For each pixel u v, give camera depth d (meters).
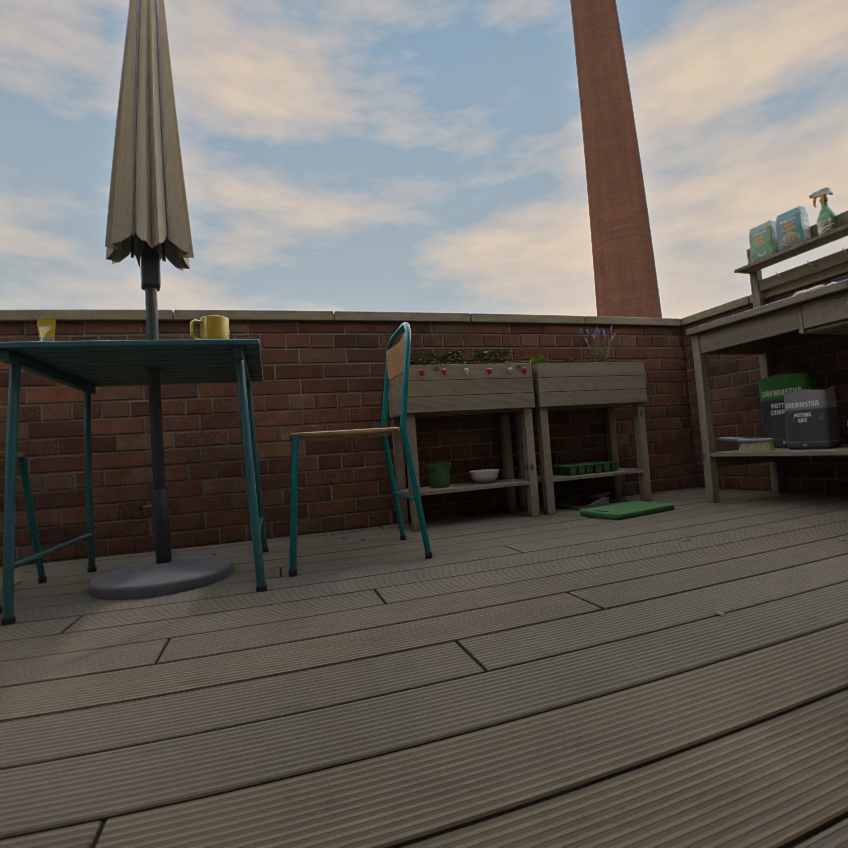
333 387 2.432
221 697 0.754
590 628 0.931
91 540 1.768
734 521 1.862
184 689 0.788
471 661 0.828
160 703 0.743
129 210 1.527
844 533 1.504
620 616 0.980
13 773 0.572
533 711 0.656
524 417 2.408
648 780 0.500
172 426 2.200
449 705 0.688
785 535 1.555
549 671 0.768
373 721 0.660
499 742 0.591
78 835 0.467
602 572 1.314
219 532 2.237
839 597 0.965
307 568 1.622
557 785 0.505
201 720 0.687
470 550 1.730
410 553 1.749
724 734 0.569
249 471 1.394
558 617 1.004
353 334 2.485
